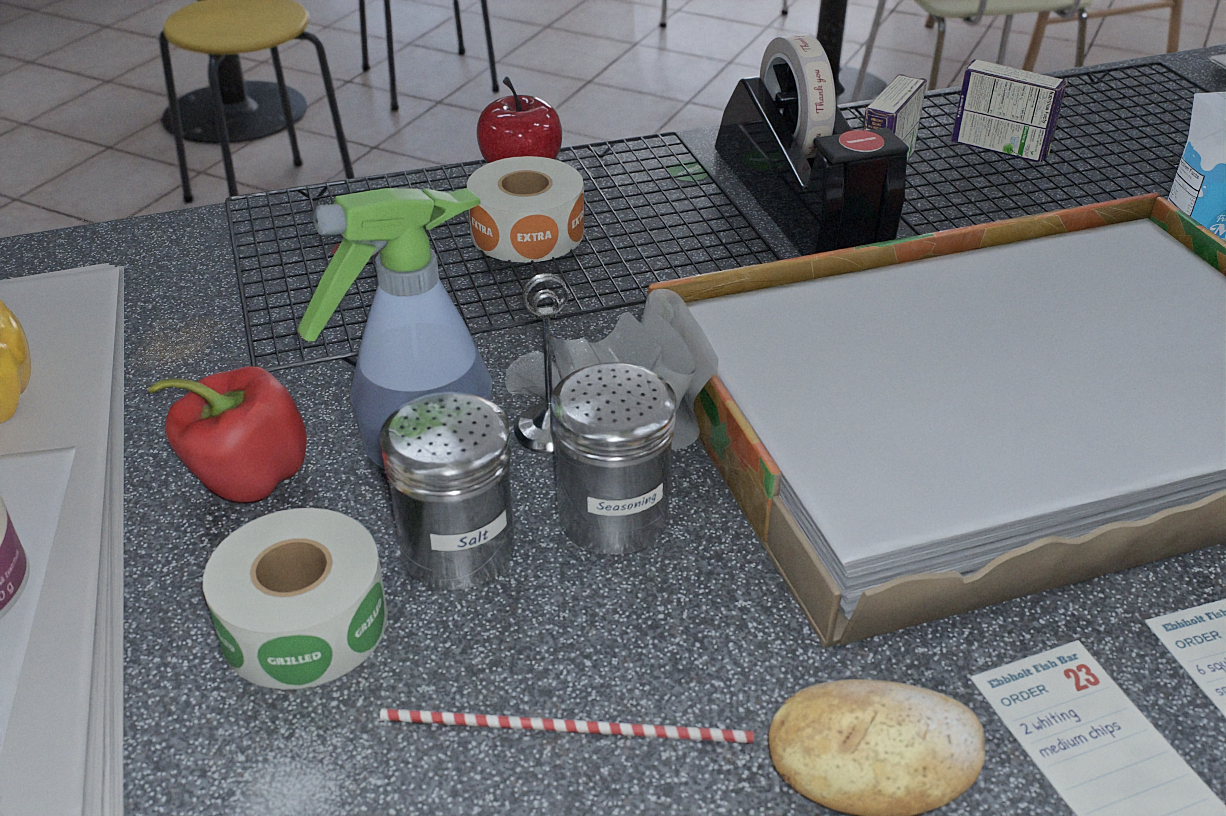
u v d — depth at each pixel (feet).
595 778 2.028
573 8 12.621
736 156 3.637
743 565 2.411
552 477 2.615
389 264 2.382
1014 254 3.032
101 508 2.507
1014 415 2.533
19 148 10.137
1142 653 2.235
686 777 2.029
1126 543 2.260
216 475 2.428
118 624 2.285
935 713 1.893
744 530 2.488
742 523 2.504
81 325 3.025
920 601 2.178
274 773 2.037
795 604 2.330
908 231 3.424
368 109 10.717
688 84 11.121
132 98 10.903
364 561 2.207
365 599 2.155
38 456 2.634
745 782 2.022
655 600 2.338
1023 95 3.540
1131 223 3.151
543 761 2.054
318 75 11.290
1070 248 3.054
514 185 3.302
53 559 2.393
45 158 9.996
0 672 2.173
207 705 2.146
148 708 2.141
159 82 11.174
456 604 2.331
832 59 10.660
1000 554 2.332
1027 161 3.641
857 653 2.236
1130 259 3.013
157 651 2.242
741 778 2.028
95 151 10.093
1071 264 2.995
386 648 2.247
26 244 3.375
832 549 2.238
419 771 2.039
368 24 12.271
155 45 11.855
